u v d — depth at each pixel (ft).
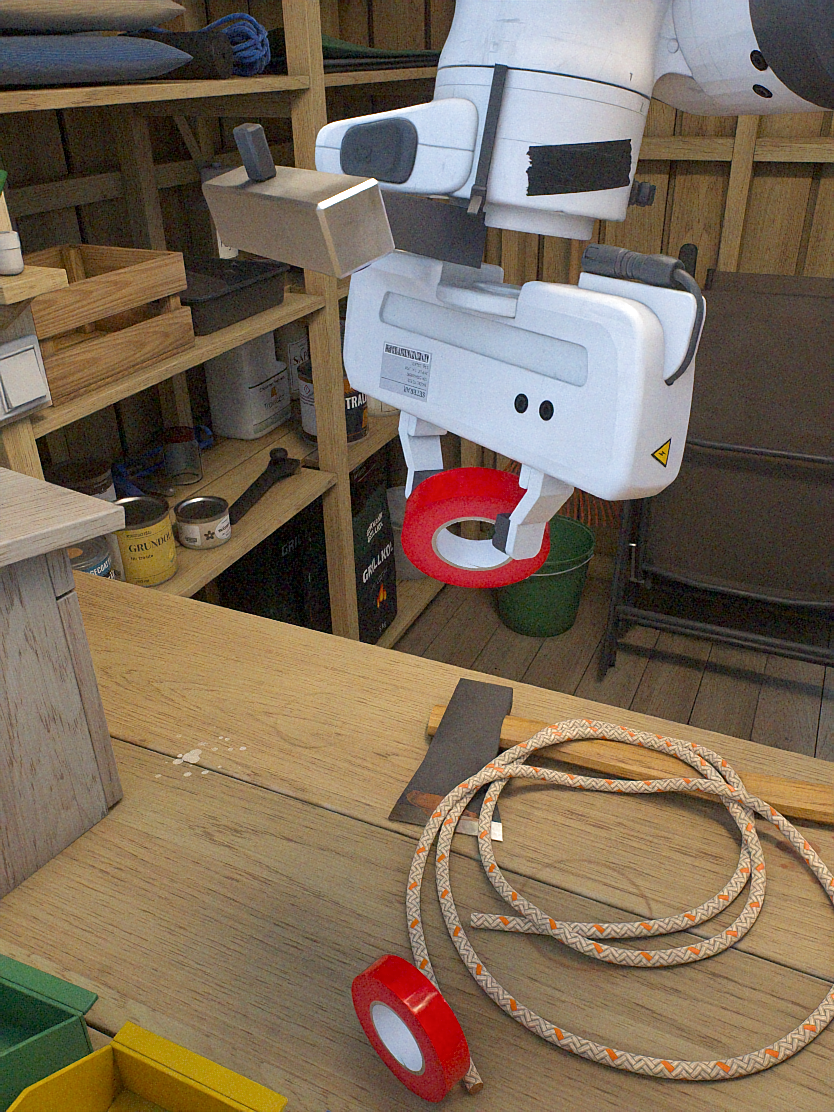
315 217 0.961
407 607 8.006
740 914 1.952
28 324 3.532
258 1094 1.507
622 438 1.118
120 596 3.148
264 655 2.821
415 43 7.646
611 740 2.345
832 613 7.382
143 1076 1.587
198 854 2.127
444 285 1.293
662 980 1.819
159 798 2.289
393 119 1.179
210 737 2.488
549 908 1.973
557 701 2.593
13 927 1.963
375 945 1.901
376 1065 1.680
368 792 2.291
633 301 1.124
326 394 5.888
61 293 3.806
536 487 1.280
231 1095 1.507
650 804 2.236
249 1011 1.779
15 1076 1.505
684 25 1.189
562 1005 1.776
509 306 1.239
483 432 1.318
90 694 2.099
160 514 4.768
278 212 1.023
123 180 5.813
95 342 4.028
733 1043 1.704
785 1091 1.627
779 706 7.167
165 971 1.860
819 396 6.503
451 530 9.577
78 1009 1.649
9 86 3.912
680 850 2.108
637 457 1.125
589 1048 1.671
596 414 1.146
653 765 2.263
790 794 2.169
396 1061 1.634
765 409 6.681
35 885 2.060
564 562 7.568
